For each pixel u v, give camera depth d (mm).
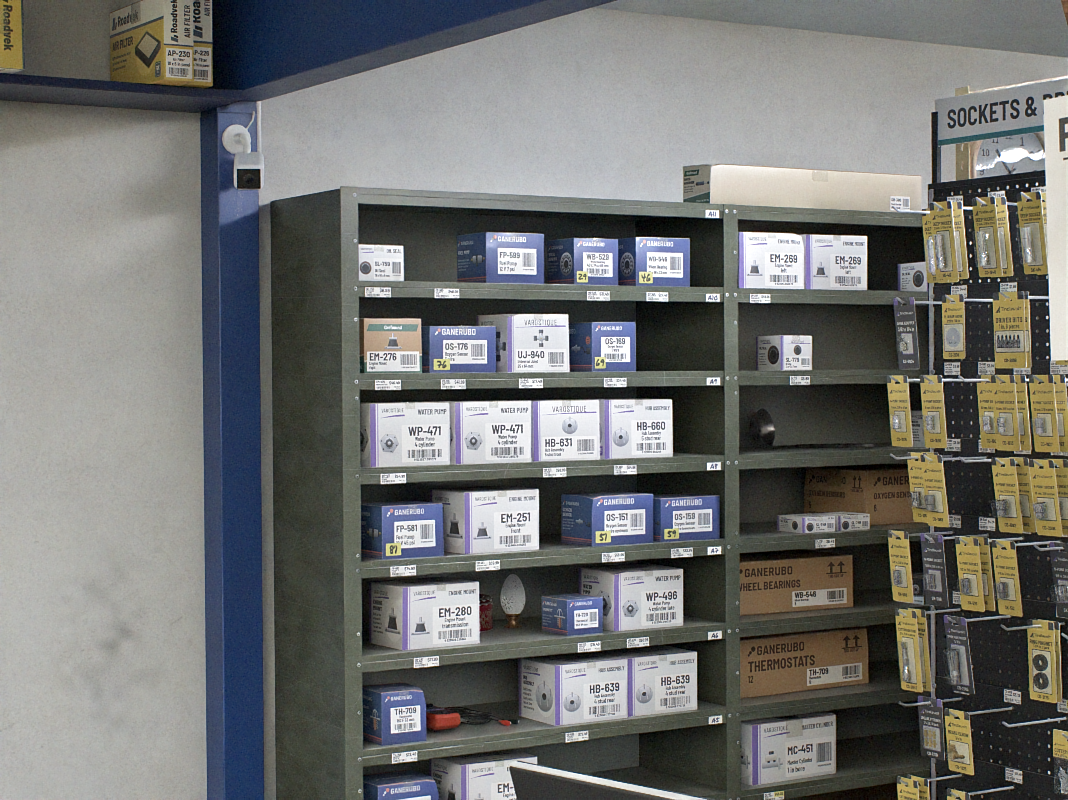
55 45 3985
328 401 4006
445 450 4067
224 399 4082
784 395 4944
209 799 4151
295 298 4128
